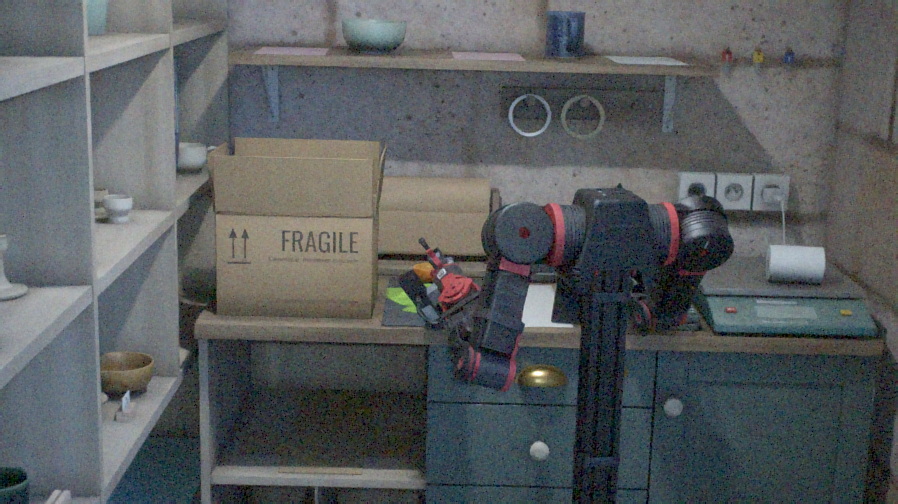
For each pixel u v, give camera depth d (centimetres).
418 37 287.4
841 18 286.2
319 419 283.5
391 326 241.7
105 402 216.9
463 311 213.6
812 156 293.2
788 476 249.6
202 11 283.4
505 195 295.3
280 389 303.3
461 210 282.7
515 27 286.8
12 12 171.6
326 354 302.0
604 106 287.6
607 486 216.3
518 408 246.0
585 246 202.3
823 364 243.9
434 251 238.3
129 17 225.6
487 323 199.7
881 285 259.2
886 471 253.8
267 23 286.6
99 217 225.6
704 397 246.0
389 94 290.2
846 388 245.0
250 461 259.8
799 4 285.6
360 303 245.5
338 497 310.1
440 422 246.6
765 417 246.8
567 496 250.0
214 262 296.3
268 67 287.7
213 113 288.5
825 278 258.6
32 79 151.8
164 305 237.3
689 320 243.5
